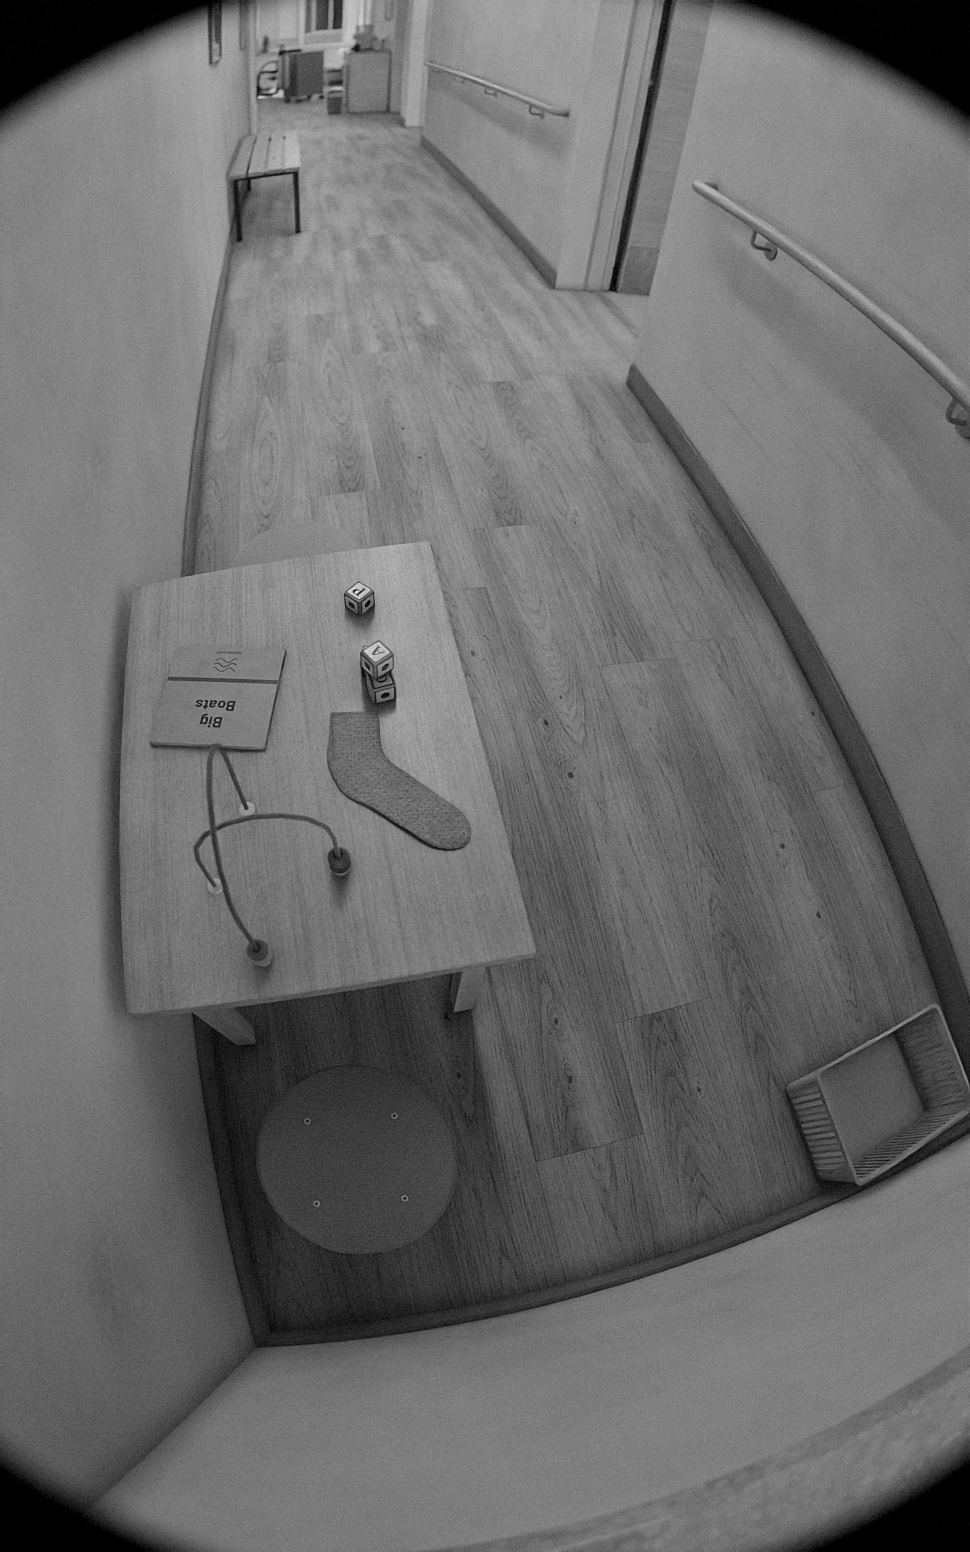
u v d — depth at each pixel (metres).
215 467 1.986
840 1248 0.781
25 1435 0.281
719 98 1.257
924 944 1.412
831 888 1.479
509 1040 1.289
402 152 4.326
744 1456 0.322
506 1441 0.456
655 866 1.476
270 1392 0.660
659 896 1.445
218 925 0.862
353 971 0.851
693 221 1.645
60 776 0.766
